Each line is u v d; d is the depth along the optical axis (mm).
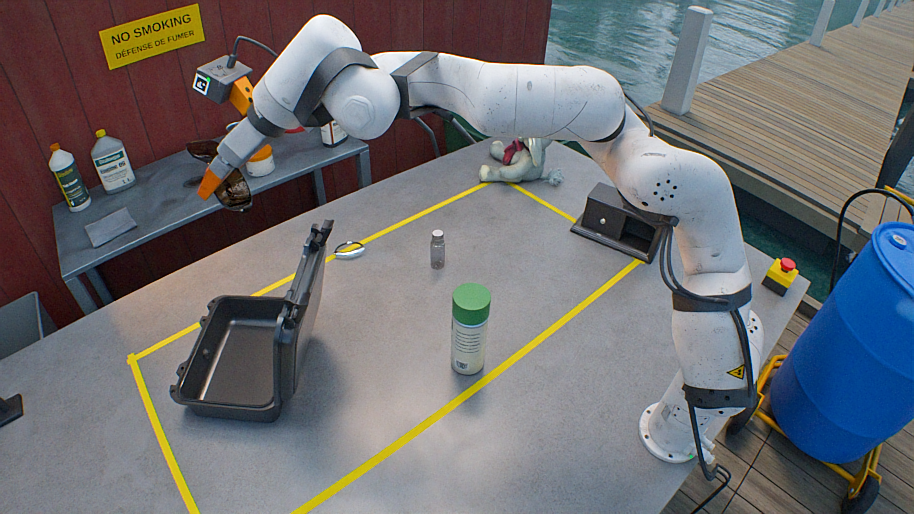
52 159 1233
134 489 688
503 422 843
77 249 1218
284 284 1085
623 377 923
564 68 506
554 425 841
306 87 511
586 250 1219
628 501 730
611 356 963
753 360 577
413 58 566
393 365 929
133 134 1519
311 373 905
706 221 528
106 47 1292
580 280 1133
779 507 1474
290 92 517
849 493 1420
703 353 547
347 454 782
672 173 489
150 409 810
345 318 1016
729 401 554
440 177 1457
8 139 1199
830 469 1570
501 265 1163
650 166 497
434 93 601
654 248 1153
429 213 1313
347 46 498
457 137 2267
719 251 549
